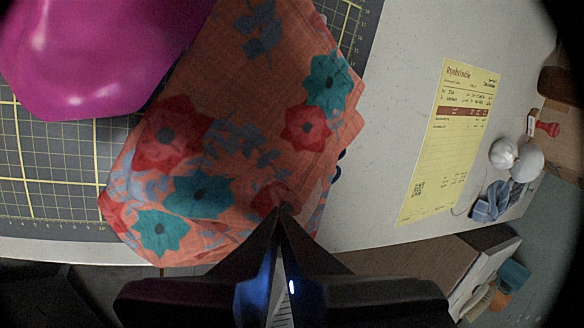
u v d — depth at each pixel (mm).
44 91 86
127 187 129
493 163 310
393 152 233
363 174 229
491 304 629
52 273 994
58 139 120
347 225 254
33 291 759
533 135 356
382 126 212
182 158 141
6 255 132
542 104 363
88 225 148
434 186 290
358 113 180
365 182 235
